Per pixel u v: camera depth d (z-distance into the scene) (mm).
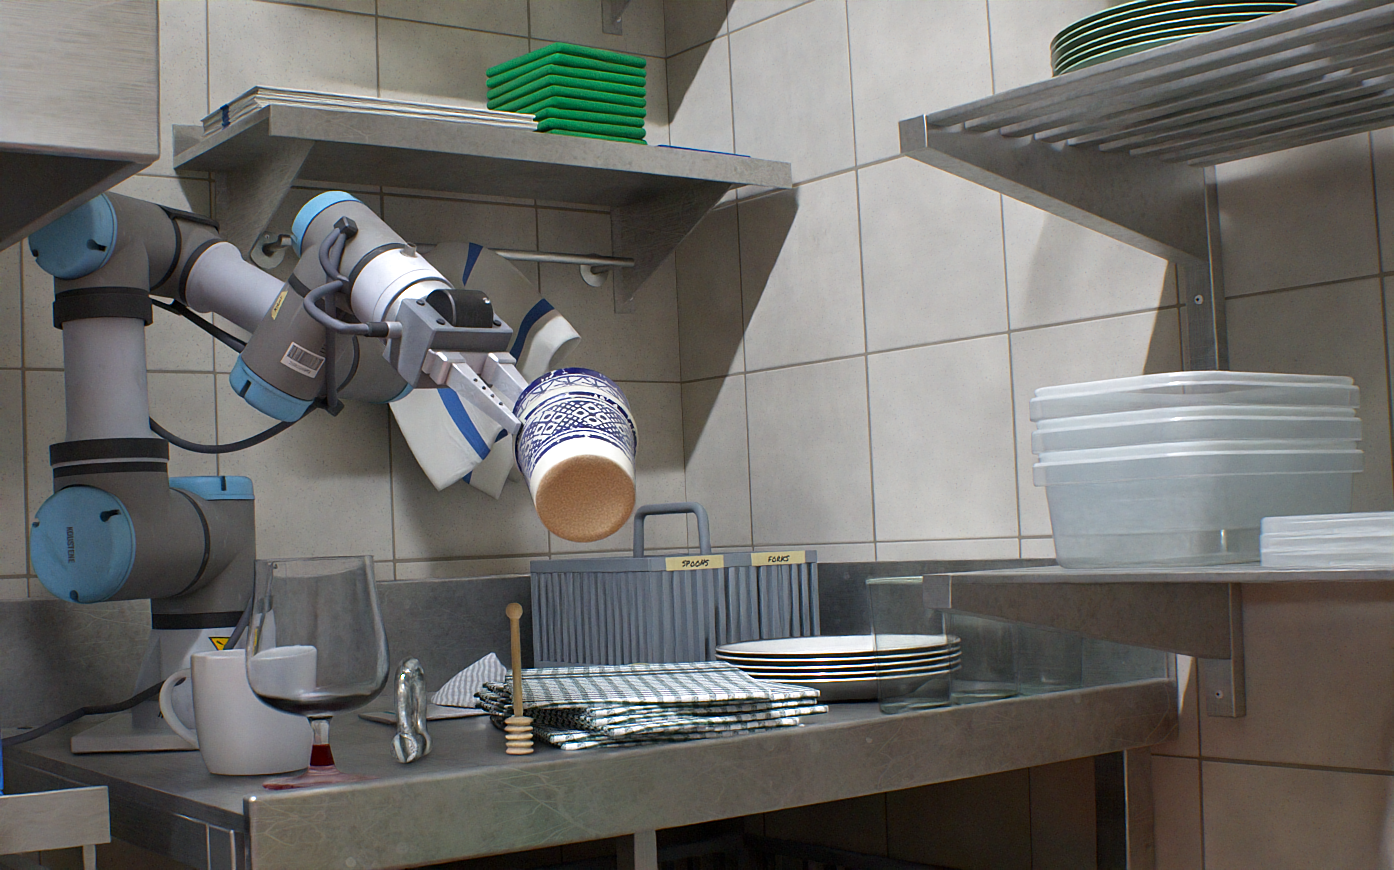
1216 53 1110
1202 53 1093
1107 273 1578
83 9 971
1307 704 1406
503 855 1928
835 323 1882
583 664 1816
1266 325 1438
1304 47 1098
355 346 1305
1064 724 1423
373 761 1265
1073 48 1249
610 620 1776
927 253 1768
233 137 1635
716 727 1317
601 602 1788
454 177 1864
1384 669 1347
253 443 1474
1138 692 1480
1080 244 1603
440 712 1567
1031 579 1197
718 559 1765
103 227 1315
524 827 1125
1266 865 1436
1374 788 1353
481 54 1976
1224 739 1474
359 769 1222
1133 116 1266
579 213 2039
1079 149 1374
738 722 1320
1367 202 1357
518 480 1955
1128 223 1404
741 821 2006
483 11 1981
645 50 2109
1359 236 1363
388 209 1897
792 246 1939
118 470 1317
